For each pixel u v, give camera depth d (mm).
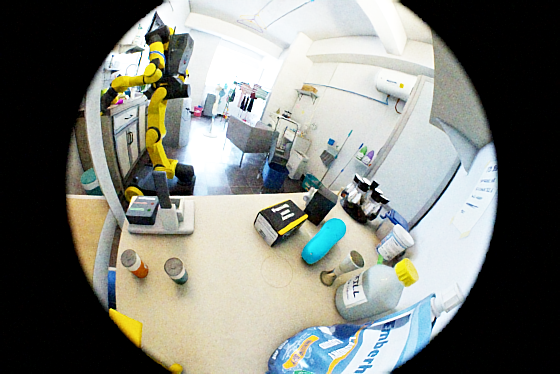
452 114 180
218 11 1253
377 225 548
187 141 1995
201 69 2971
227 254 206
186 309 106
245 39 2328
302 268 240
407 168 528
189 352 58
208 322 106
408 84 865
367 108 1641
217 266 181
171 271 109
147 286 97
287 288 195
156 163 885
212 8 1108
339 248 328
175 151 1700
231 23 1819
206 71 3099
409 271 117
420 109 425
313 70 2448
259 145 2097
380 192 514
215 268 176
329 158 2180
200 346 72
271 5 1071
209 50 2651
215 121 3936
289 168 2459
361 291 156
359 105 1740
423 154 451
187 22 1278
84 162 338
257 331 120
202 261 175
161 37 278
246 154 2665
